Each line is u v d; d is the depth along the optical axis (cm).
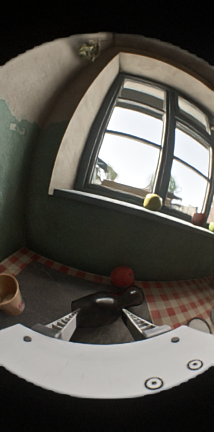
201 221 26.3
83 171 38.5
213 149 30.5
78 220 24.6
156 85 22.1
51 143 20.0
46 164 21.5
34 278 15.9
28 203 24.1
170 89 20.8
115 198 40.6
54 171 22.5
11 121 8.4
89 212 24.0
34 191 23.3
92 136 34.6
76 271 23.5
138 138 35.6
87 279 21.8
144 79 20.4
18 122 10.2
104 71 11.6
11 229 20.1
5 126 7.8
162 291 20.6
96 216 24.2
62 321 6.2
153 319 12.1
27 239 27.1
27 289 12.4
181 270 27.7
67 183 32.9
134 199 41.8
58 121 18.2
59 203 23.8
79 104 16.8
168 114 29.6
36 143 19.8
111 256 26.6
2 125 7.0
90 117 27.4
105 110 30.6
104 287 20.4
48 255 27.9
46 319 8.6
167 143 33.7
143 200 41.8
